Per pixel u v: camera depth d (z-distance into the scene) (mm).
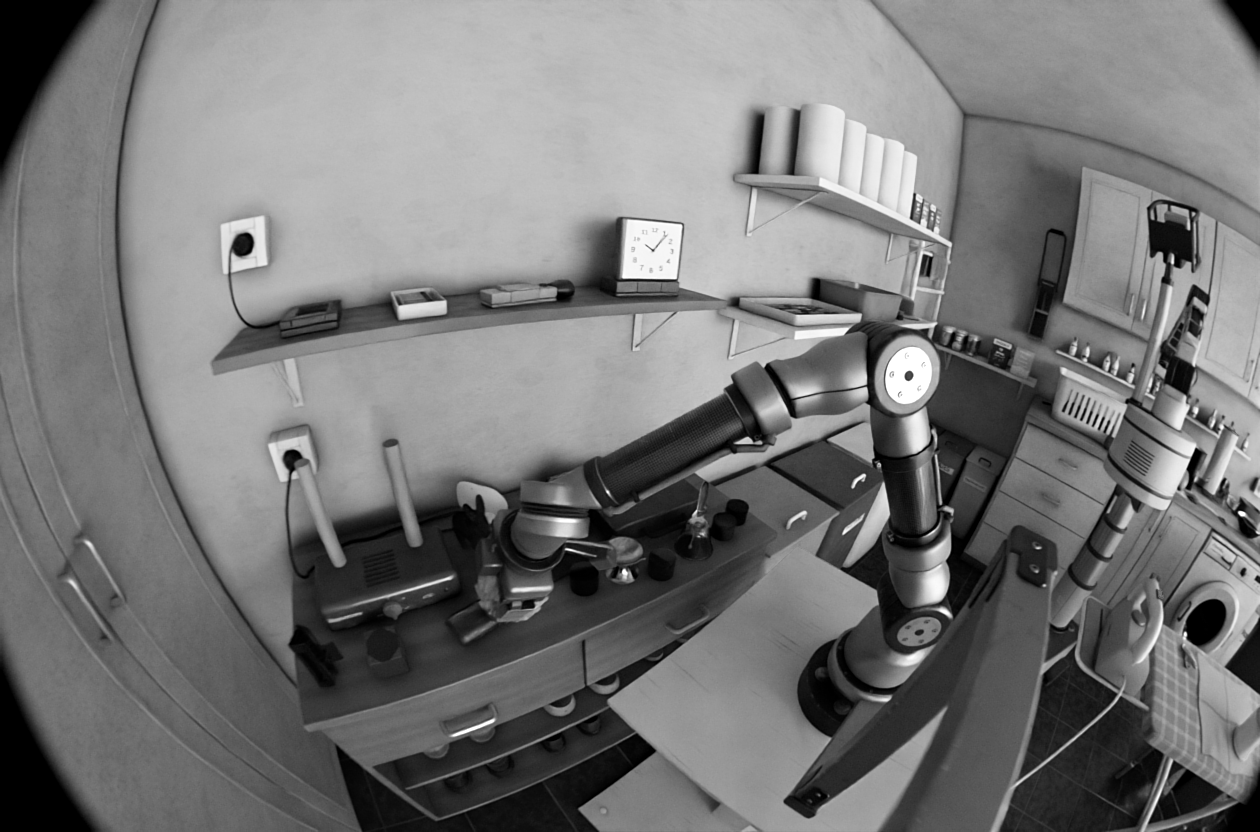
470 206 663
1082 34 496
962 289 2086
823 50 957
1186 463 655
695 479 1082
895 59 1168
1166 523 904
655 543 851
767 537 894
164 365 390
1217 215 604
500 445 903
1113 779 530
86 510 172
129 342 322
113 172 173
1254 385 526
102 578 173
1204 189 625
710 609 884
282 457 566
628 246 737
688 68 771
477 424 849
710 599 860
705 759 434
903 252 1711
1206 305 612
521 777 850
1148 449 765
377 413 704
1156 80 388
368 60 425
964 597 1639
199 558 478
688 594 791
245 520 574
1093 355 1501
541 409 933
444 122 563
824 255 1338
